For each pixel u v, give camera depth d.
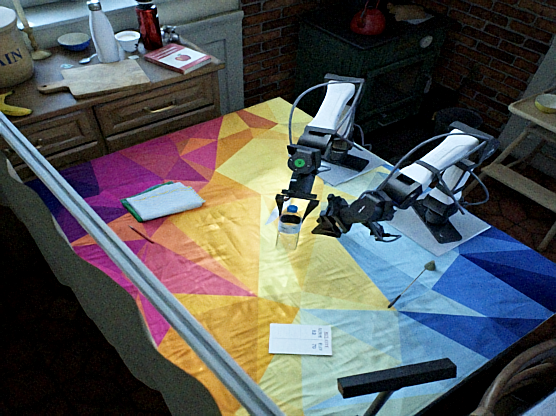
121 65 1.855
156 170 1.718
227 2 2.322
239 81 2.702
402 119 3.116
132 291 1.361
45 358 1.938
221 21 2.341
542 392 1.609
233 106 2.819
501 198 2.625
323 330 1.280
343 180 1.686
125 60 1.882
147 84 1.783
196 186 1.664
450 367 0.778
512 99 2.679
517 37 2.470
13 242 2.032
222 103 2.765
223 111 2.820
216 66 1.909
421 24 2.394
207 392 0.470
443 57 2.874
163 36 2.012
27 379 1.877
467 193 2.549
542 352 1.091
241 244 1.488
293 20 2.589
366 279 1.404
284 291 1.370
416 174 1.173
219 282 1.388
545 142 2.524
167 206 1.566
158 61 1.880
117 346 1.027
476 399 1.852
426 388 1.181
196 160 1.760
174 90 1.901
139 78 1.793
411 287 1.387
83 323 2.050
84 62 1.897
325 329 1.282
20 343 1.981
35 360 1.930
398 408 1.145
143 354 0.739
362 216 1.134
